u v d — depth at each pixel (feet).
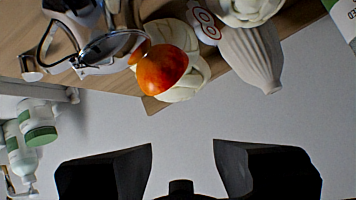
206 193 2.271
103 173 0.458
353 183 1.793
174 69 1.227
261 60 1.625
